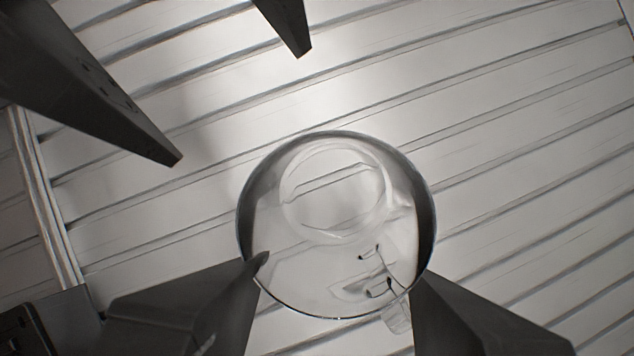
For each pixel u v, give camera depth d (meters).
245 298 0.136
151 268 0.336
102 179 0.337
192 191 0.341
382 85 0.354
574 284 0.357
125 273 0.334
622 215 0.363
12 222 0.330
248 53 0.360
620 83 0.369
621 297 0.359
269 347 0.339
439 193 0.352
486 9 0.363
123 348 0.078
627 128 0.367
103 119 0.102
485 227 0.354
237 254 0.341
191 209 0.340
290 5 0.117
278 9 0.117
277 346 0.339
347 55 0.353
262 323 0.339
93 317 0.306
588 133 0.364
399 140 0.352
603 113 0.379
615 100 0.367
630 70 0.370
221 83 0.346
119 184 0.337
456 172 0.354
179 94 0.343
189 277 0.116
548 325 0.361
